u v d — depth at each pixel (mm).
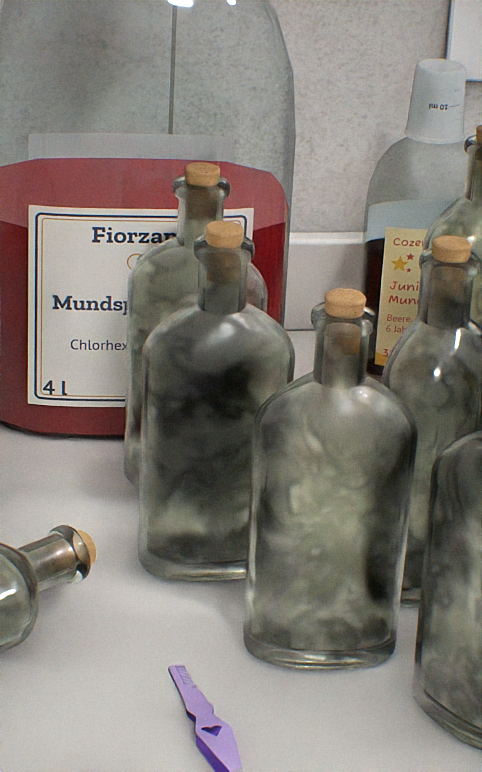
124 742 875
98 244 1073
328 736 887
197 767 862
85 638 947
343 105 1230
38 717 889
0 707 894
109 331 1095
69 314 1089
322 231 1263
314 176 1247
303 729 890
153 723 889
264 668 932
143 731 883
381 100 1232
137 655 936
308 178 1247
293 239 1246
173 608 974
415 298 1185
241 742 880
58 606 971
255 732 887
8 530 1033
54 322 1091
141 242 1075
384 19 1210
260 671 929
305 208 1255
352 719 899
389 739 887
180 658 936
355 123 1236
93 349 1099
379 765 870
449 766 871
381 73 1225
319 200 1254
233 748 859
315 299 1263
